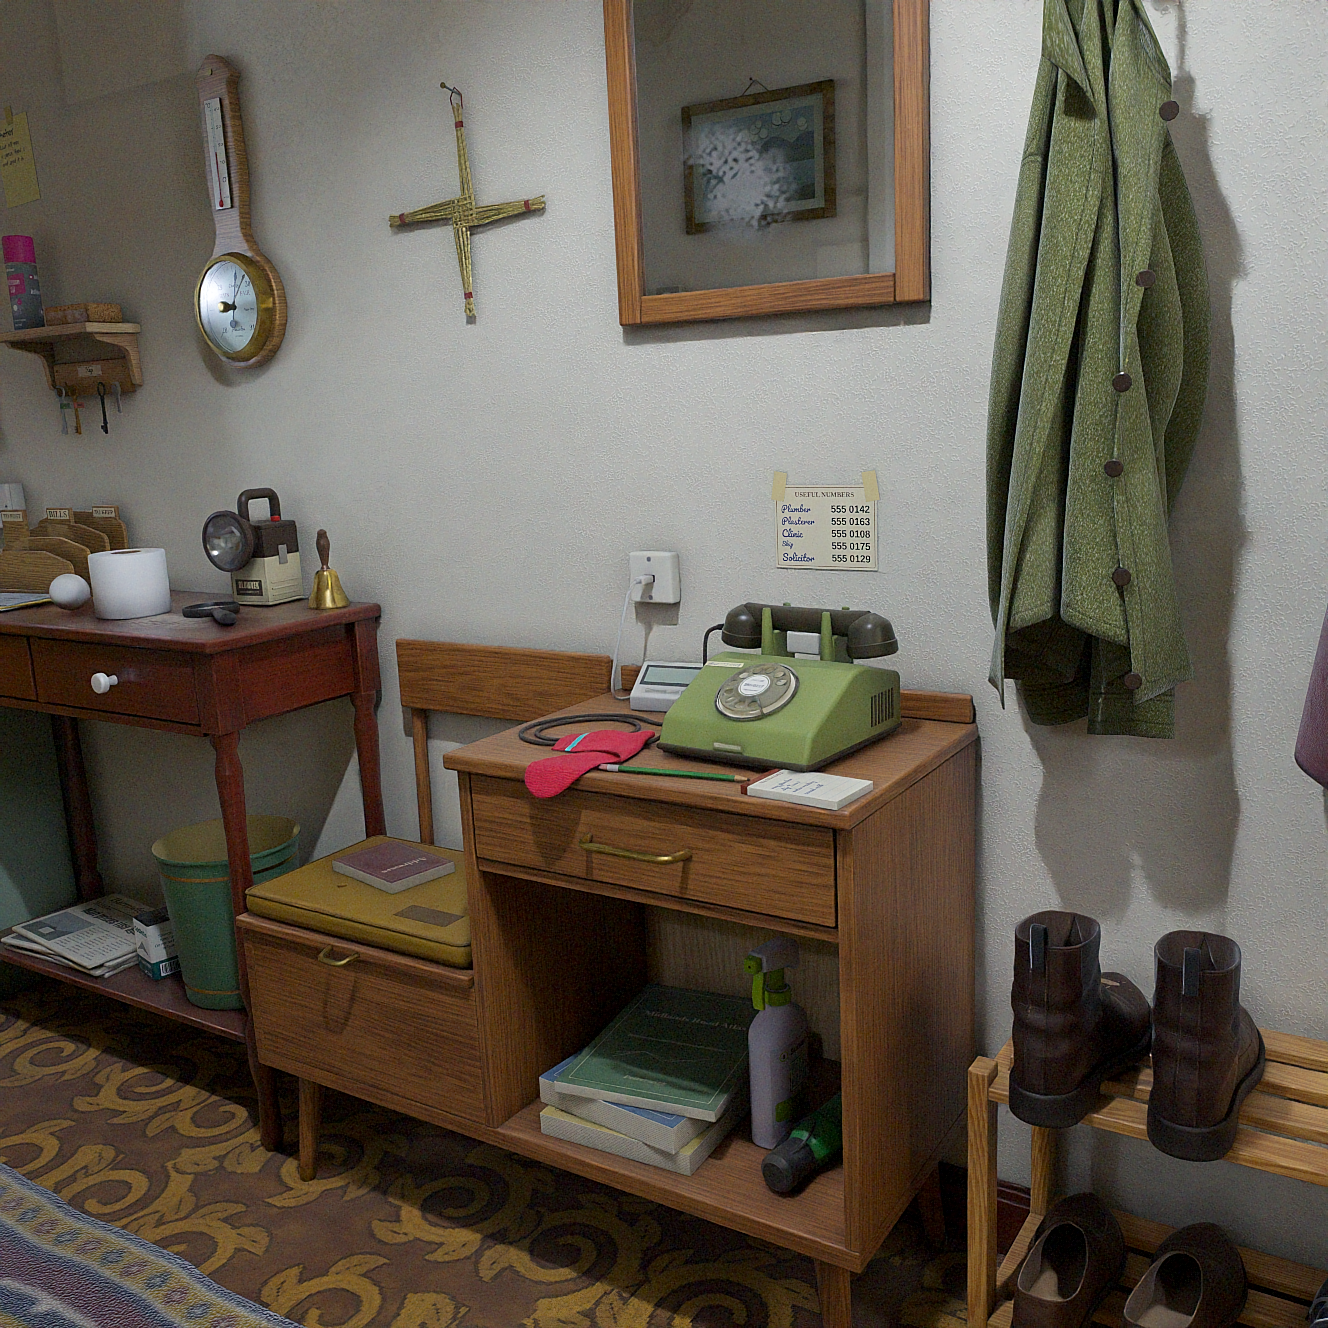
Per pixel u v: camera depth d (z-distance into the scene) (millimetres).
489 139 1744
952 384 1466
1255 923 1402
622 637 1787
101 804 2560
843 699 1369
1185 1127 1164
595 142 1656
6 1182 1884
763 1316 1546
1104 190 1180
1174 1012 1157
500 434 1833
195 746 2359
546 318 1751
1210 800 1403
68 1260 1701
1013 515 1259
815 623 1460
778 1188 1420
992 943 1576
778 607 1496
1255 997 1418
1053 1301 1276
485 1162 1888
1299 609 1318
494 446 1843
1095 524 1227
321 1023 1731
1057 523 1260
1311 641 1317
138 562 1954
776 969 1490
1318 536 1295
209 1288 1633
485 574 1900
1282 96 1237
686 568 1708
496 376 1817
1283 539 1313
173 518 2264
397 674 2040
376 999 1660
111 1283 1651
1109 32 1189
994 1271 1380
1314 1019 1389
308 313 1990
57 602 2054
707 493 1669
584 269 1703
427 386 1889
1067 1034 1219
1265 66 1240
